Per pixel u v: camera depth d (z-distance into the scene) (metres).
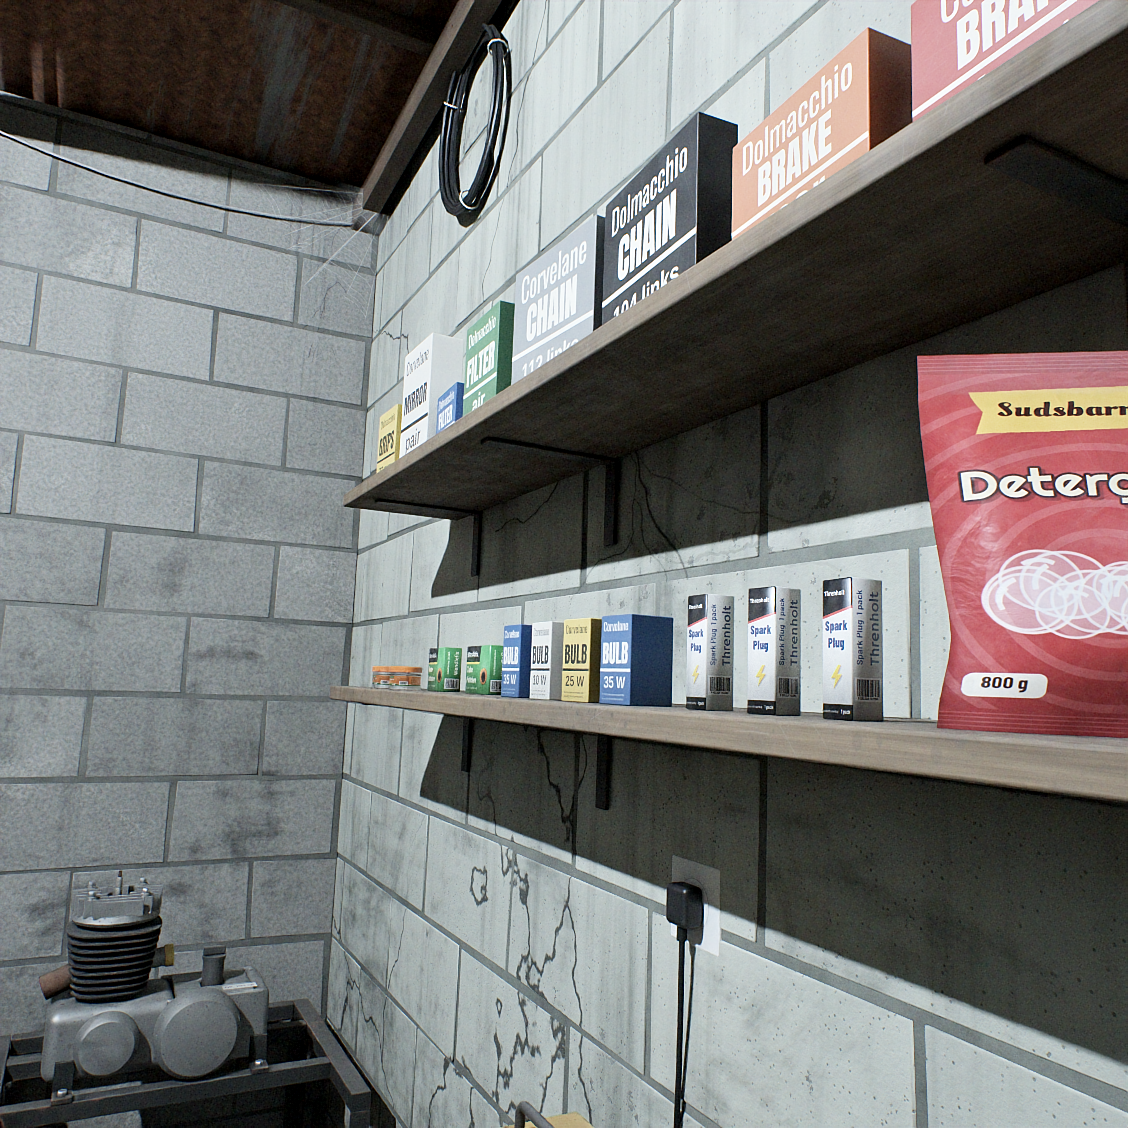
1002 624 0.464
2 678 1.853
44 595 1.902
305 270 2.233
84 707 1.916
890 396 0.754
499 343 1.080
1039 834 0.602
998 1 0.498
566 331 0.947
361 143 2.155
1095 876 0.567
